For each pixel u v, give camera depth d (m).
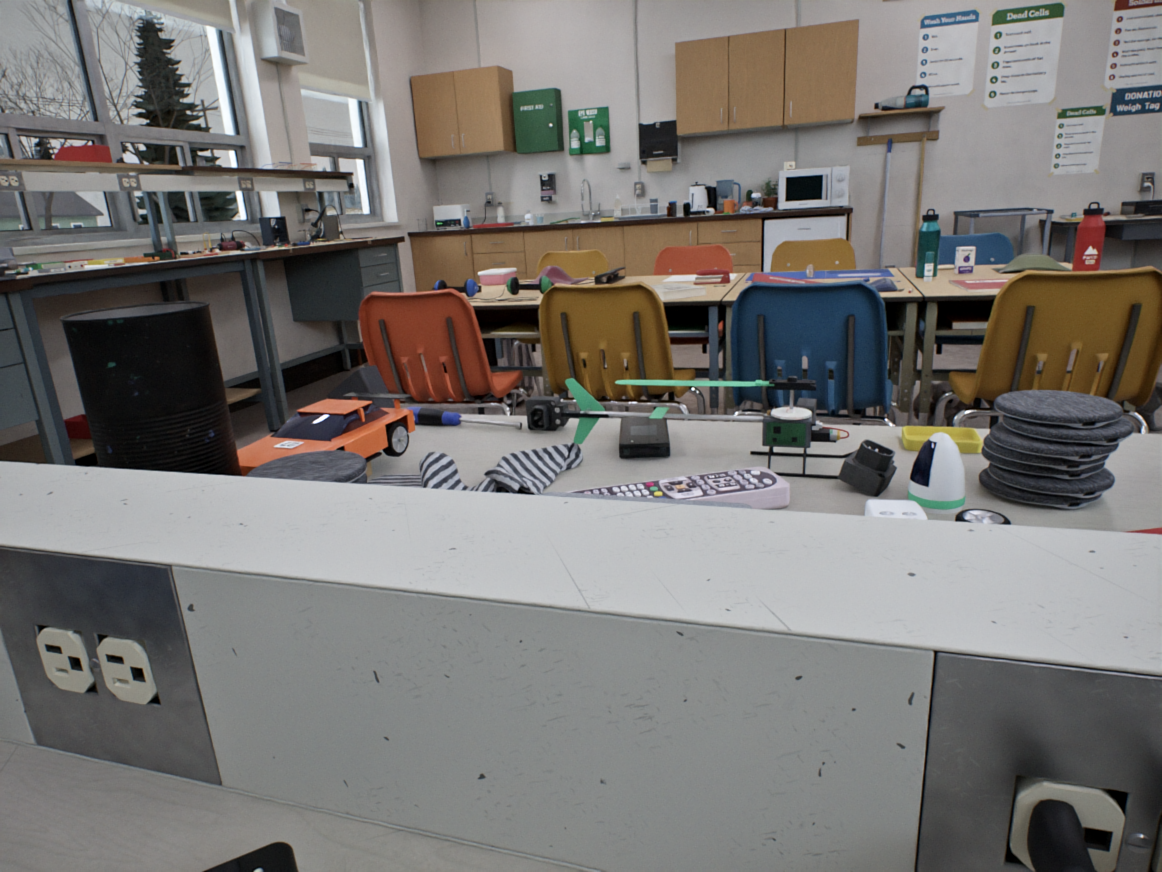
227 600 0.318
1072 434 0.577
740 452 0.783
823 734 0.250
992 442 0.634
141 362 0.542
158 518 0.372
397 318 2.321
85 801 0.355
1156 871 0.228
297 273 4.701
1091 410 0.593
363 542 0.329
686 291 2.538
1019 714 0.228
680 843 0.282
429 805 0.317
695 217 5.380
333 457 0.594
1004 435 0.616
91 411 0.555
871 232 5.623
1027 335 1.867
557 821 0.298
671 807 0.278
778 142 5.637
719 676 0.256
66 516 0.382
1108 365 1.873
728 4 5.472
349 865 0.311
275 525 0.354
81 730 0.377
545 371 2.716
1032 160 5.185
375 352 2.428
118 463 0.561
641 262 5.623
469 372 2.389
